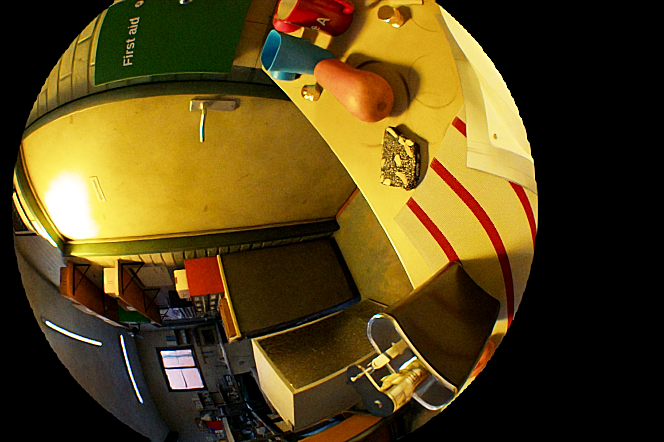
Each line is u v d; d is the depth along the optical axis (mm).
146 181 828
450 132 132
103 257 1009
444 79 119
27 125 188
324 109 307
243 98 688
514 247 71
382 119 193
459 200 134
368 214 1331
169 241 1166
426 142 162
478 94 83
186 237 1219
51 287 1023
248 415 1818
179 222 1133
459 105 114
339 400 655
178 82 475
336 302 1322
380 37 170
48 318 704
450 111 126
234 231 1341
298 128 875
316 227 1551
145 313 1418
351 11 167
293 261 1446
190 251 1256
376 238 1272
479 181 111
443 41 94
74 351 924
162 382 2892
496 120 71
